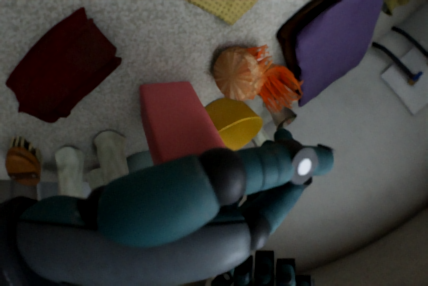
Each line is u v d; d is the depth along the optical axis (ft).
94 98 0.581
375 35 0.878
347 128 1.202
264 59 0.637
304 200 1.372
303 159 0.186
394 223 0.826
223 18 0.493
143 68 0.580
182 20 0.471
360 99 1.132
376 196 0.978
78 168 0.720
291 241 1.375
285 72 0.796
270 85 0.943
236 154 0.178
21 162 0.465
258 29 0.612
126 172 0.755
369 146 1.066
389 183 0.917
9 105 0.360
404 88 0.827
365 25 0.560
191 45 0.579
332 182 1.241
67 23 0.293
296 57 0.716
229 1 0.445
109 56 0.410
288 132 0.354
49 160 0.715
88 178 0.935
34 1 0.193
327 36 0.594
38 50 0.299
